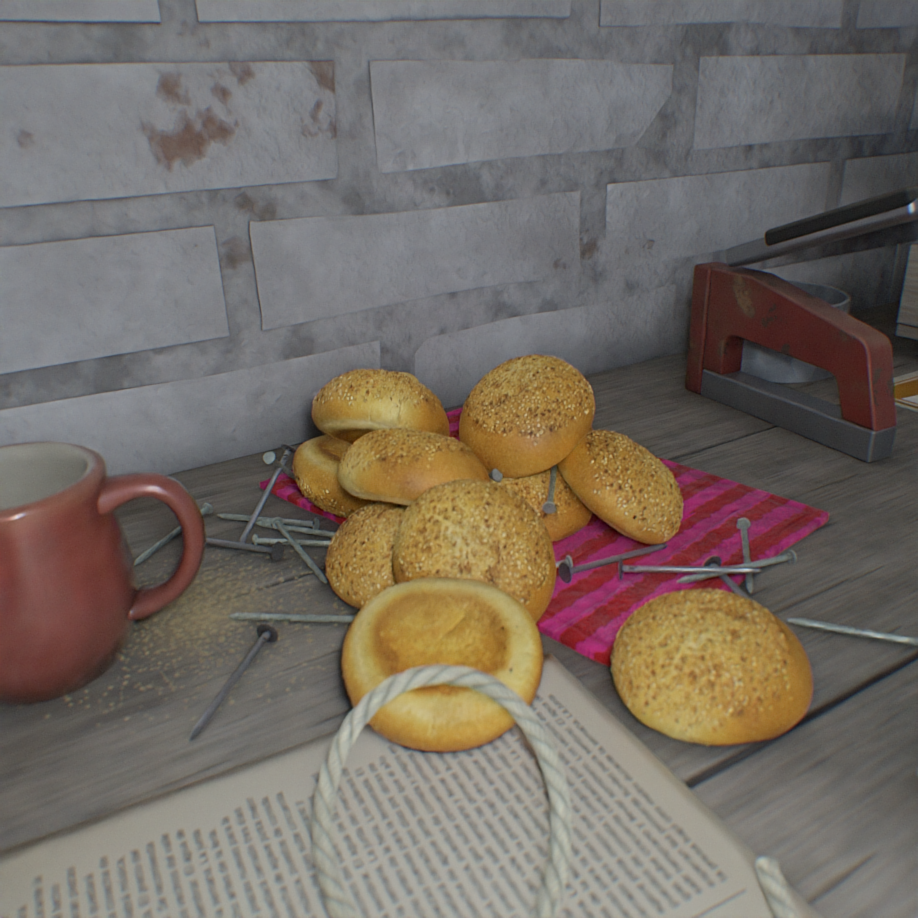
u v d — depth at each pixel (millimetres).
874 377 523
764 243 572
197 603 413
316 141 548
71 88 468
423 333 639
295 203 557
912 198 473
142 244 514
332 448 479
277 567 442
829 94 778
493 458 431
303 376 598
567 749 314
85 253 499
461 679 294
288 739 324
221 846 278
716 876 262
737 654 307
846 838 273
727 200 755
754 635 315
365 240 589
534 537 365
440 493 369
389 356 630
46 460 372
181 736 327
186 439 569
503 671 304
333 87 543
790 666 311
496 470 433
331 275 584
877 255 895
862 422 533
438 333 646
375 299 607
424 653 313
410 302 624
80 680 349
